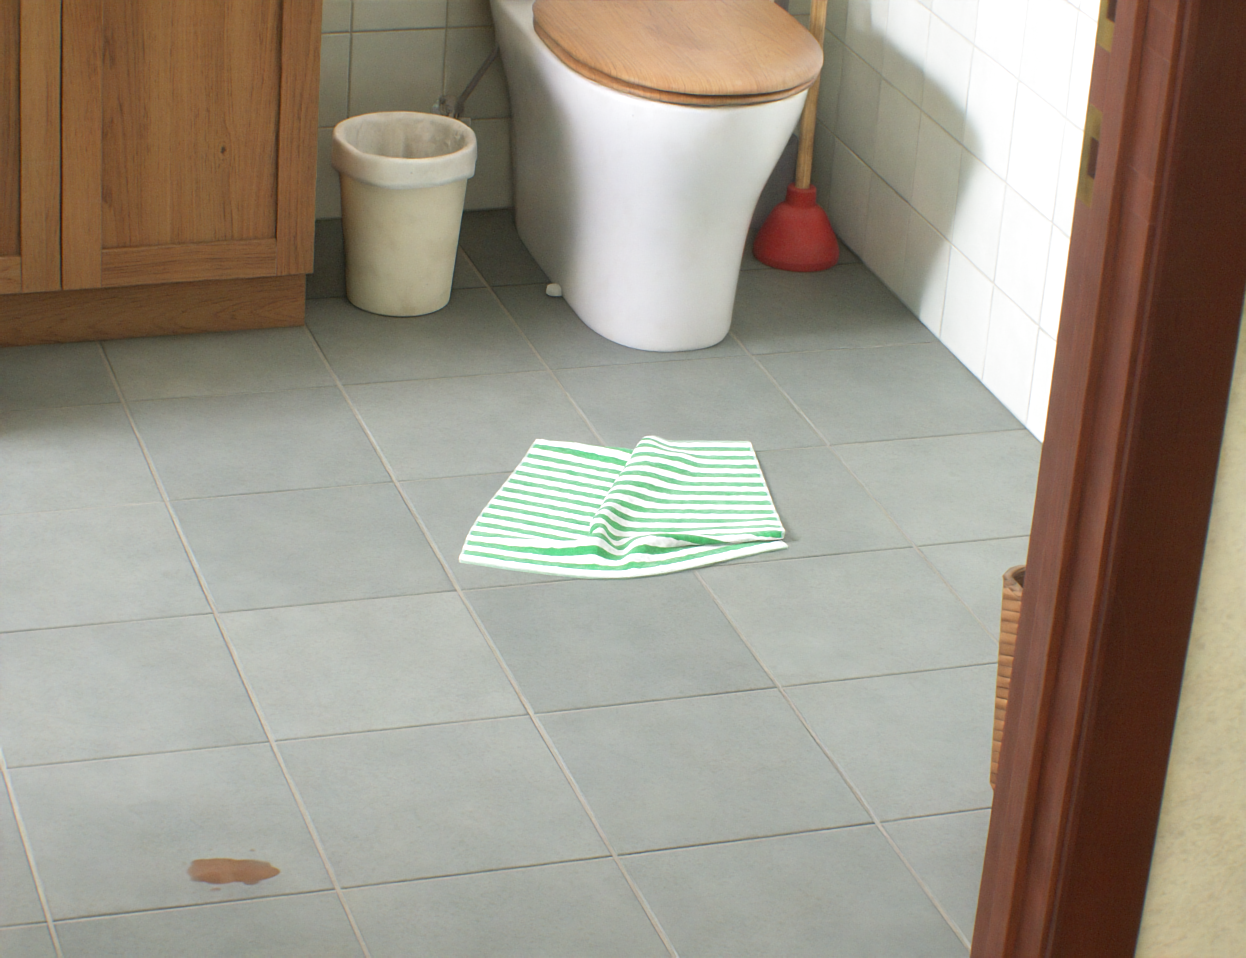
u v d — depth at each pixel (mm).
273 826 3420
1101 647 2596
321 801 3473
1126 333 2496
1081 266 2560
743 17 4559
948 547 4126
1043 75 4324
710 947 3273
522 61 4660
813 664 3824
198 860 3347
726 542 4078
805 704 3736
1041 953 2742
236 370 4466
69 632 3766
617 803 3512
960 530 4172
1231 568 2622
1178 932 2784
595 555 4011
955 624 3939
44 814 3406
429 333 4626
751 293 4843
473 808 3482
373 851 3391
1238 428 2560
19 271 4386
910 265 4807
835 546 4106
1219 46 2377
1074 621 2626
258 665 3729
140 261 4439
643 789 3542
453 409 4398
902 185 4810
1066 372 2603
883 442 4399
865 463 4335
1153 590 2584
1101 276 2507
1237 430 2561
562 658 3796
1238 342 2523
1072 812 2668
